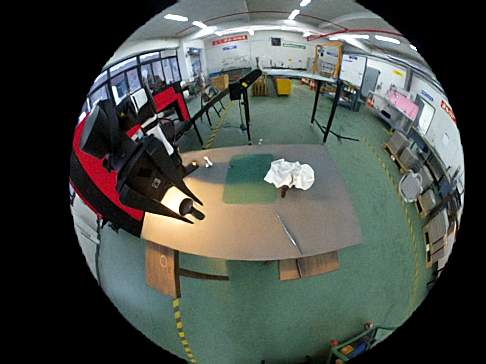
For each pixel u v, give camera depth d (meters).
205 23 1.398
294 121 2.107
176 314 0.388
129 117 0.092
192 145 1.749
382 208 1.014
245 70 5.457
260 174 0.536
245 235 0.383
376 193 1.144
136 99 0.134
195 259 0.797
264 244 0.365
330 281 0.674
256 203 0.455
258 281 0.724
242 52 4.804
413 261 0.454
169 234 0.362
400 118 2.380
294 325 0.451
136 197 0.078
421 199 0.839
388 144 1.631
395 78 1.746
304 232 0.384
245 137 1.788
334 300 0.554
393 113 2.679
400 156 1.381
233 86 1.029
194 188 0.498
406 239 0.693
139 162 0.081
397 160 1.388
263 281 0.724
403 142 1.222
